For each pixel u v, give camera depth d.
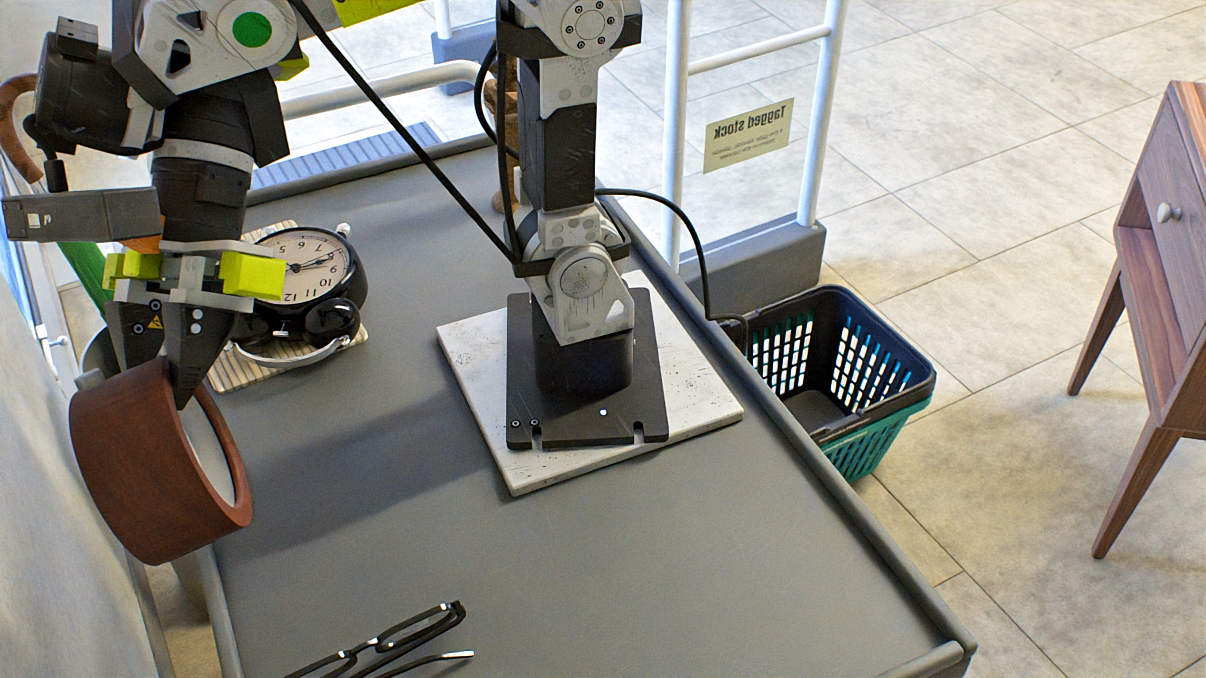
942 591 1.784
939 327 2.263
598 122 2.873
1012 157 2.732
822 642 0.725
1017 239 2.482
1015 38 3.199
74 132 0.602
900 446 2.020
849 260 2.431
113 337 0.664
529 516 0.805
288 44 0.595
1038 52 3.135
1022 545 1.851
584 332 0.824
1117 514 1.744
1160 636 1.719
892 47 3.165
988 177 2.668
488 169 1.146
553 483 0.826
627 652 0.721
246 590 0.759
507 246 0.799
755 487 0.824
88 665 1.068
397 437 0.865
